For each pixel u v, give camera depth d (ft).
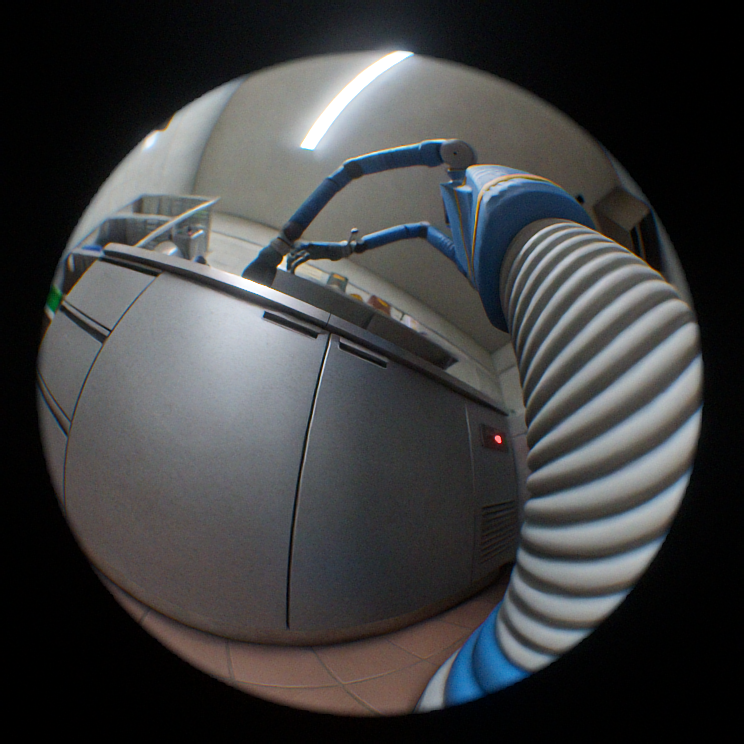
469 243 1.338
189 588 0.393
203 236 1.908
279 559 0.820
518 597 0.293
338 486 1.238
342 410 1.514
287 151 2.844
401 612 0.902
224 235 3.893
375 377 1.835
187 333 1.066
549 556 0.305
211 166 2.444
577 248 0.423
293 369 1.442
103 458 0.392
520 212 0.680
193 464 0.816
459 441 2.086
